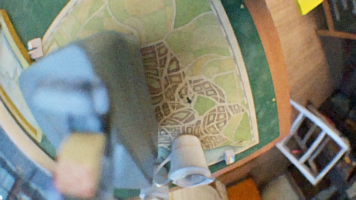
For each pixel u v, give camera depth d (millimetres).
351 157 450
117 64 103
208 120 259
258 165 1594
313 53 771
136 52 155
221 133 281
